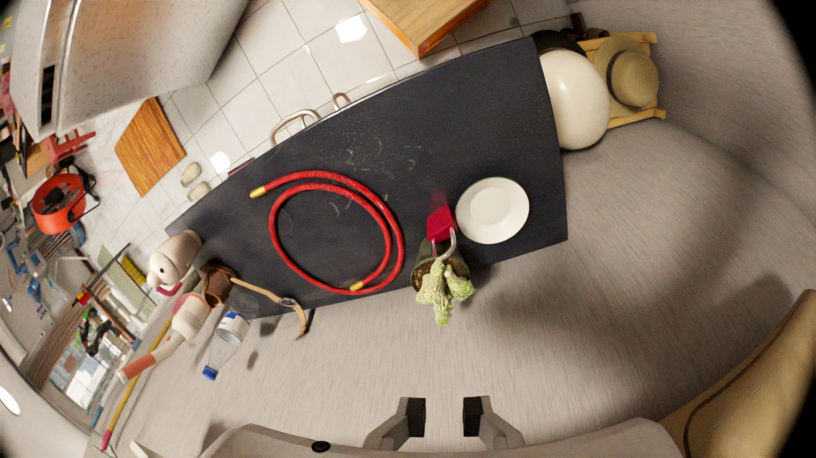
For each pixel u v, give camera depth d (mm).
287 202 405
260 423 372
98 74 373
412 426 116
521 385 274
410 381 349
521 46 243
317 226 426
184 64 762
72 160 1319
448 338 382
